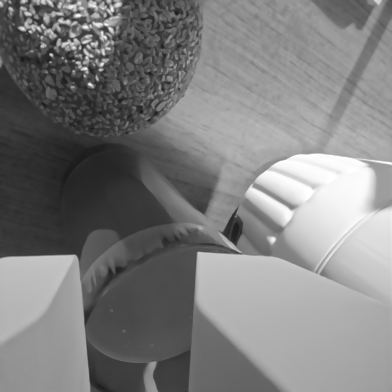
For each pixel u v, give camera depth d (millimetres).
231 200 267
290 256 187
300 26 222
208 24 204
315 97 249
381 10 235
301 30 223
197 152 239
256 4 207
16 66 147
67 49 136
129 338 143
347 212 170
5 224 219
